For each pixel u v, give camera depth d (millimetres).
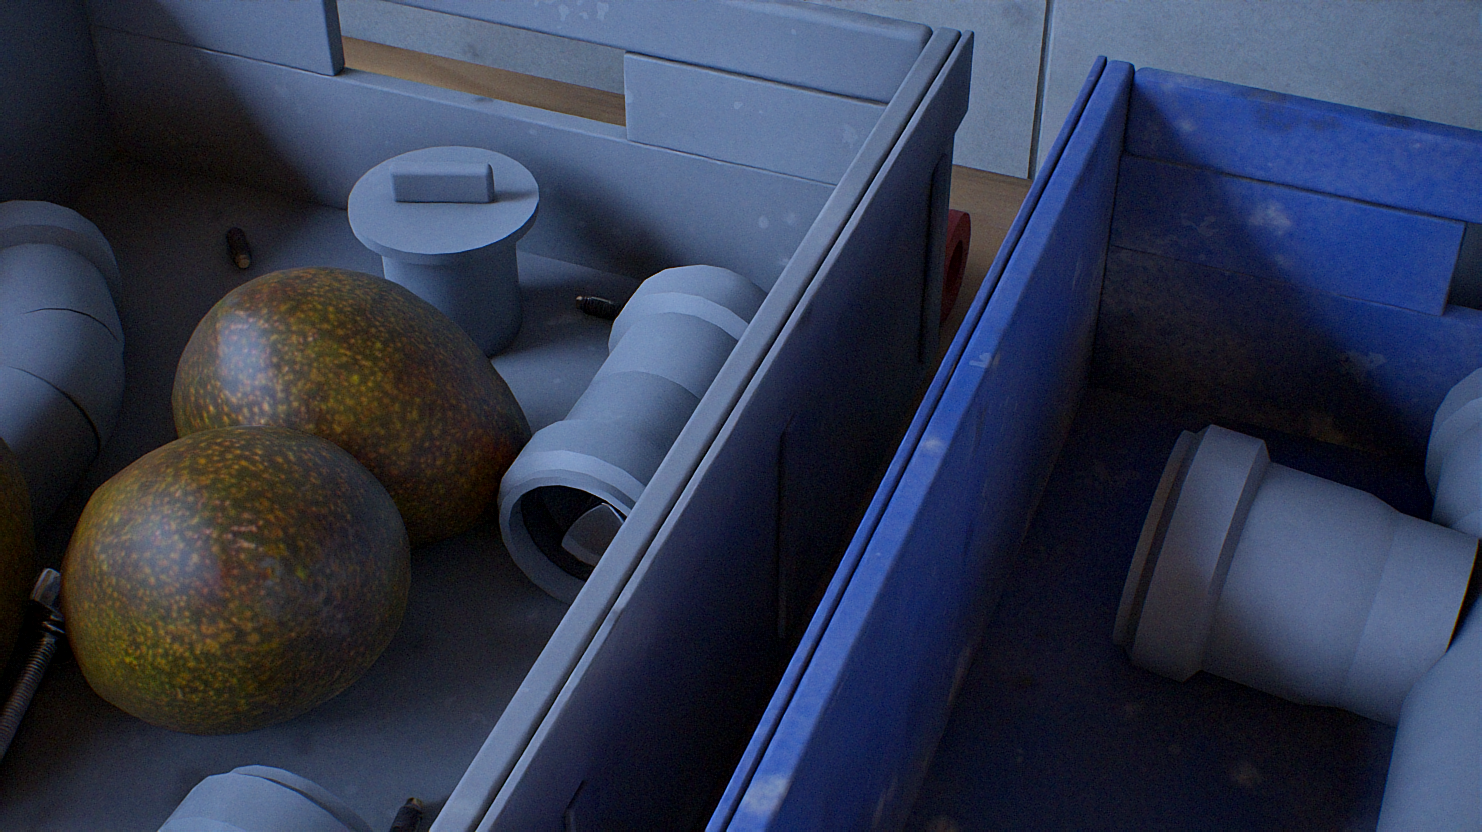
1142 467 592
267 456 474
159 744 514
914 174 542
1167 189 568
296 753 511
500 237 597
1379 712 493
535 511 550
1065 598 552
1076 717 520
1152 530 494
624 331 585
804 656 392
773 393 464
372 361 522
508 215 605
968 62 570
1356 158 542
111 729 517
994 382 465
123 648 468
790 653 556
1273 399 598
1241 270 575
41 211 602
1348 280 565
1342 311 571
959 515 463
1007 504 526
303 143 678
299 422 517
